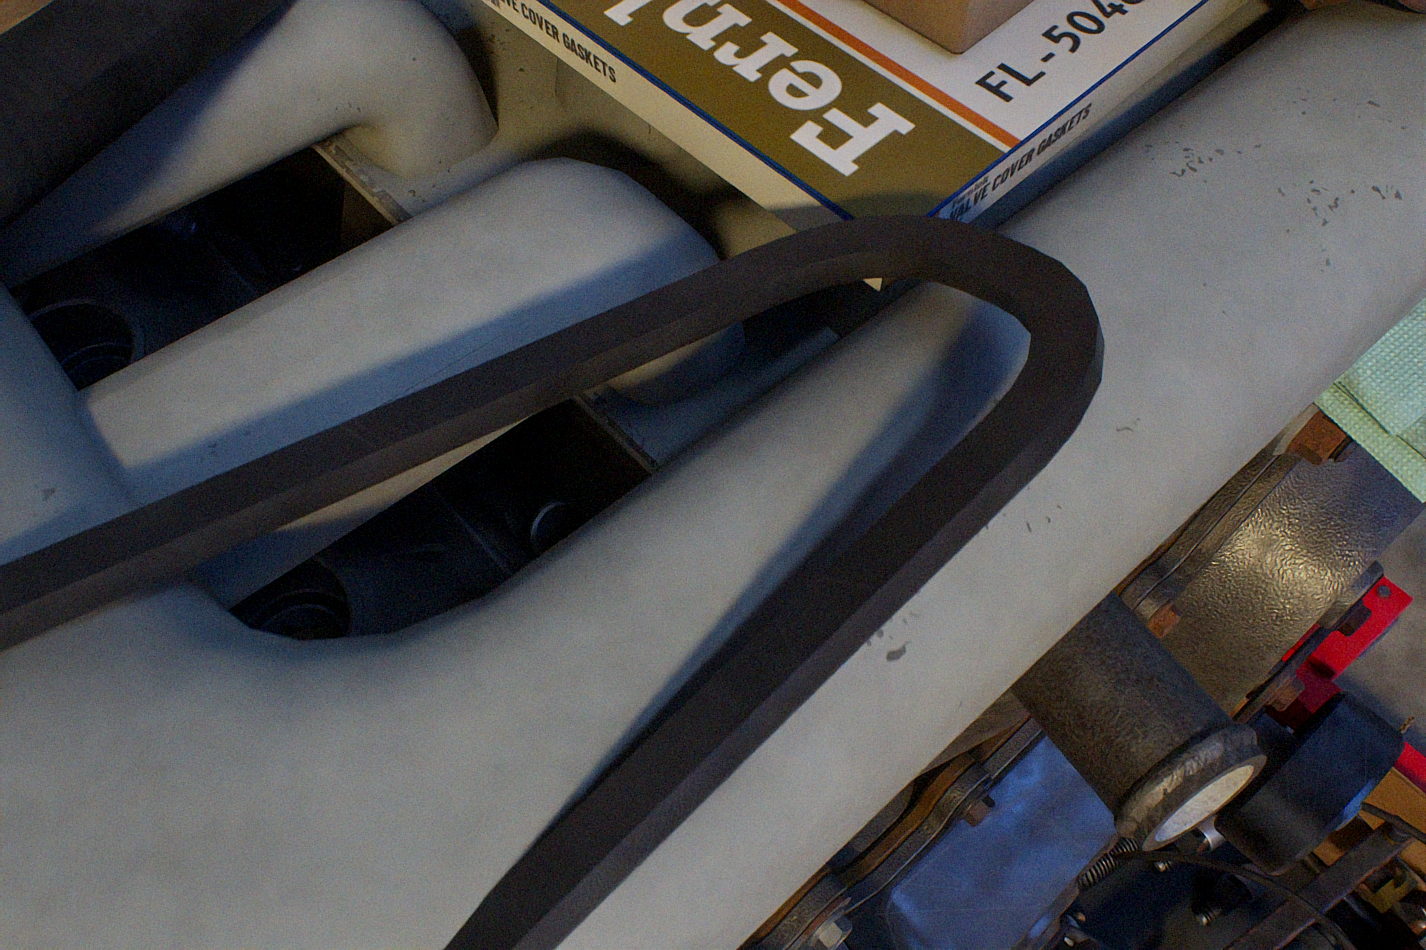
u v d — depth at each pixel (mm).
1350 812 473
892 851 405
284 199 443
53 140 219
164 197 289
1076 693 271
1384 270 237
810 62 264
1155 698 264
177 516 179
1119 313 217
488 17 383
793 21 272
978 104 257
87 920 155
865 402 205
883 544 167
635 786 159
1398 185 241
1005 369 210
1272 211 233
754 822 171
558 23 278
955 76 261
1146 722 262
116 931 155
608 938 162
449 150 340
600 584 185
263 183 423
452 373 235
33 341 232
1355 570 378
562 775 167
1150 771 257
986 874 412
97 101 228
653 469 290
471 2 387
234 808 163
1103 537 204
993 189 255
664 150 344
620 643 178
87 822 162
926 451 199
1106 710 266
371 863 160
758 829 172
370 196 341
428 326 236
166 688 175
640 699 173
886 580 162
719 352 295
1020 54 265
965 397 206
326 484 184
